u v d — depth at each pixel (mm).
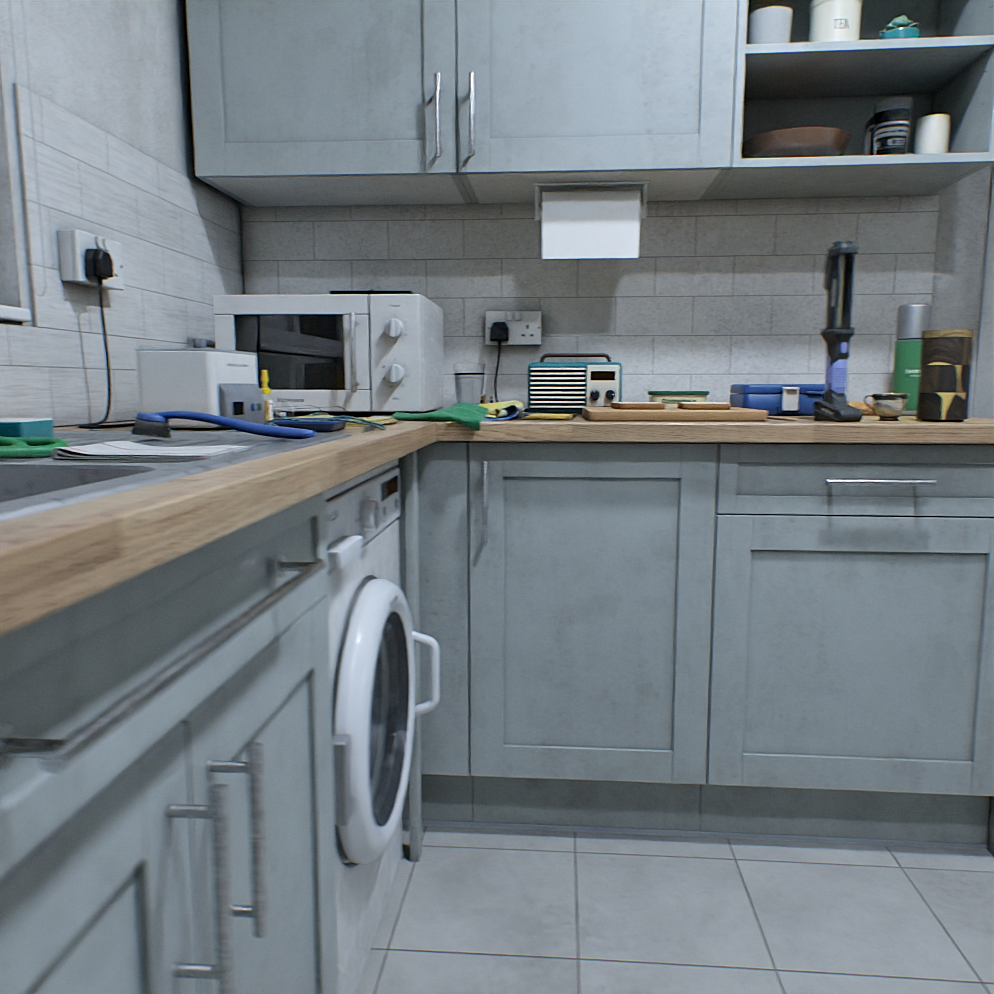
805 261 2151
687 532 1695
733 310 2180
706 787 1833
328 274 2244
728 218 2150
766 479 1677
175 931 641
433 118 1861
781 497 1672
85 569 441
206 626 706
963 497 1654
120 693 570
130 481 609
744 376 2201
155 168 1776
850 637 1708
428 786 1881
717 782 1762
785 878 1696
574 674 1761
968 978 1419
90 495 547
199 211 1989
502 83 1848
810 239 2142
